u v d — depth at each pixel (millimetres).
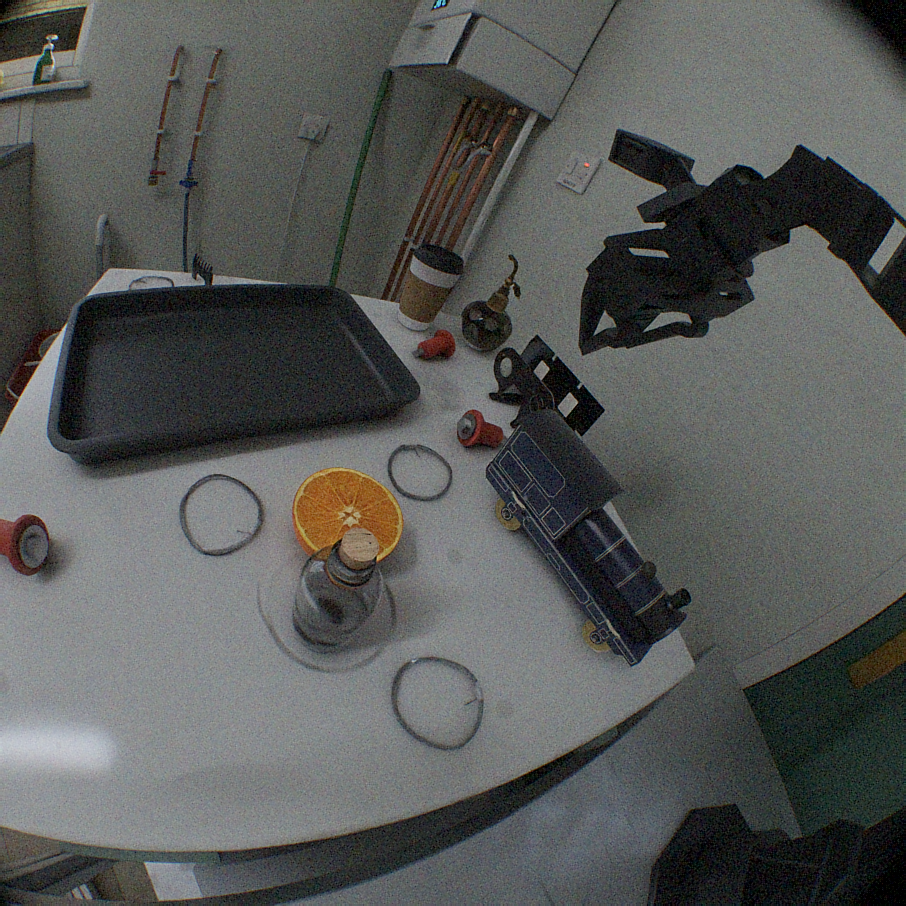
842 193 87
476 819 243
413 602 254
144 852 125
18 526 137
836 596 317
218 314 371
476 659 241
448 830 236
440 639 242
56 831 72
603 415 663
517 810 229
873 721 225
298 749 165
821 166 89
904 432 244
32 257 784
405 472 331
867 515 289
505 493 319
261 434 291
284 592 224
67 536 177
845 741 253
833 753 263
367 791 161
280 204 1127
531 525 303
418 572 271
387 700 202
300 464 294
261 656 192
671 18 350
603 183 597
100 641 153
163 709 148
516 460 307
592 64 538
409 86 938
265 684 182
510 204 819
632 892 180
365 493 259
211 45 610
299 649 204
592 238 642
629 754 287
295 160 1025
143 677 154
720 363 470
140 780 117
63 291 949
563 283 716
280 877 396
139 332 308
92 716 126
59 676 128
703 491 505
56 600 152
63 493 192
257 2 551
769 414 412
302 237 1256
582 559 283
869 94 143
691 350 509
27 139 503
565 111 632
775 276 375
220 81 716
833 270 299
